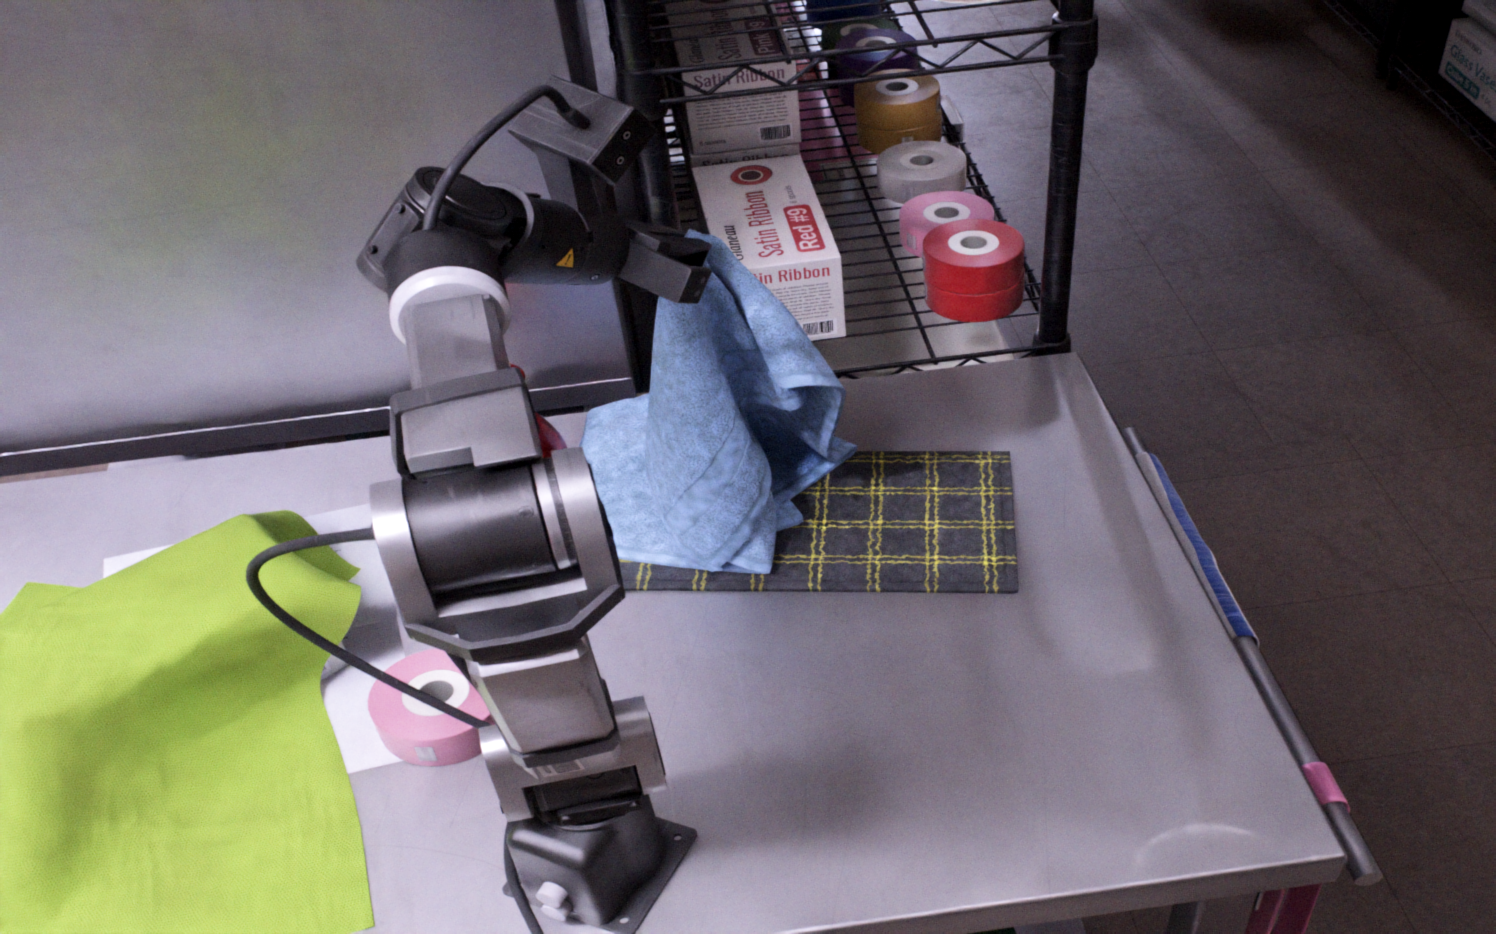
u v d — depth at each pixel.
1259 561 2.334
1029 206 3.155
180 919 0.981
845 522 1.223
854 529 1.216
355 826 1.028
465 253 0.795
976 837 0.992
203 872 1.008
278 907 0.983
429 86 1.152
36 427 1.348
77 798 1.005
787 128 1.531
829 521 1.225
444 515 0.659
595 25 3.964
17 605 1.214
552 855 0.910
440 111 1.169
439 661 1.094
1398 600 2.255
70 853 0.999
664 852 0.993
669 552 1.203
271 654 1.076
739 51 1.494
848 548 1.200
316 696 1.115
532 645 0.679
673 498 1.157
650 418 1.150
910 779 1.030
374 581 1.210
